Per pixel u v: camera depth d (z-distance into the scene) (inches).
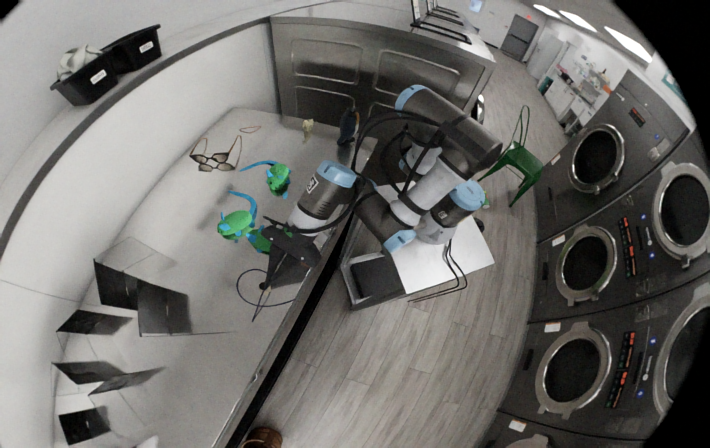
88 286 21.43
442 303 58.63
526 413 32.57
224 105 31.66
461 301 58.68
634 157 20.53
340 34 25.06
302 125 28.75
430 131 12.00
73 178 15.45
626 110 18.37
